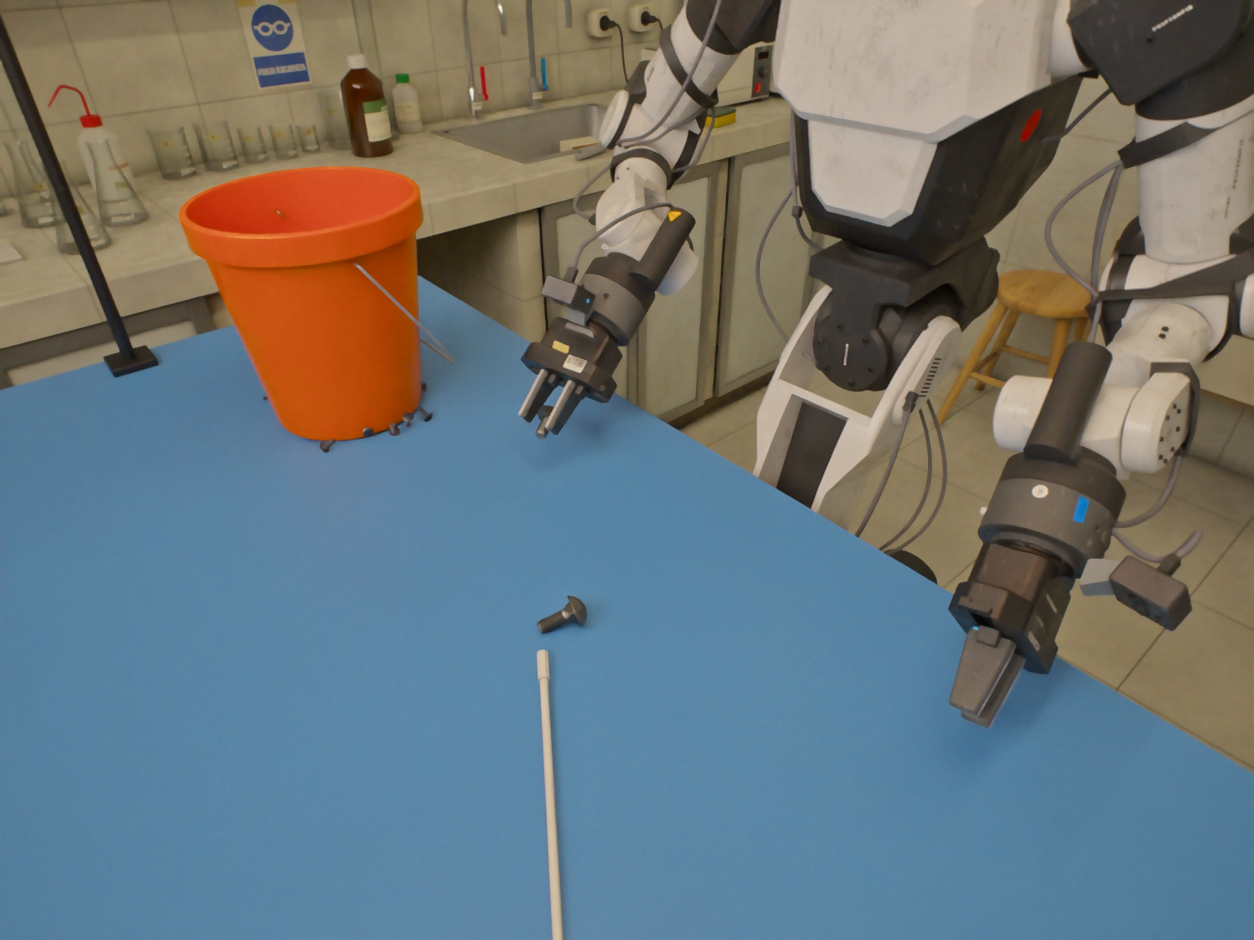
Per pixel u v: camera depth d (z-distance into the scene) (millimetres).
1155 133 695
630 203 920
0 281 1247
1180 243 745
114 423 1039
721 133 1996
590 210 1845
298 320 877
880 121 765
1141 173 737
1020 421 660
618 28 2257
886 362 934
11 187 1610
